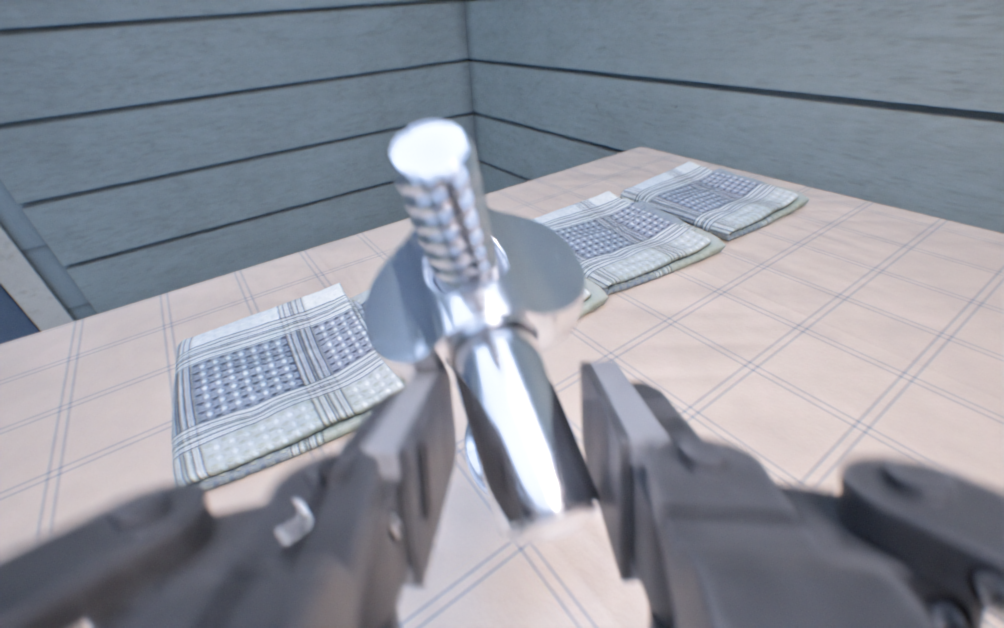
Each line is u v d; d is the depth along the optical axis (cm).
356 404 32.5
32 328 117.8
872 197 73.3
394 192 157.8
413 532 6.2
